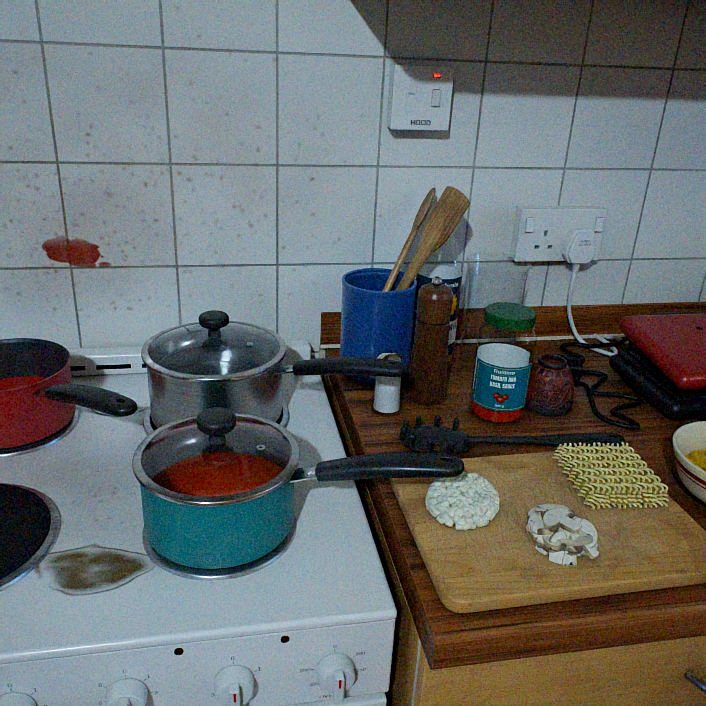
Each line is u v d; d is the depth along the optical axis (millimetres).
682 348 970
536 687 678
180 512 647
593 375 1084
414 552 694
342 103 988
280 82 962
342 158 1020
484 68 1005
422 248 992
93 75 916
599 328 1220
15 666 596
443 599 627
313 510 778
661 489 748
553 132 1063
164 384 854
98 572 676
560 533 676
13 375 966
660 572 660
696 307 1239
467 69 1001
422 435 881
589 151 1086
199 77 940
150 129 956
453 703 665
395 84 958
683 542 702
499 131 1047
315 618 636
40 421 857
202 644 624
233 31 925
